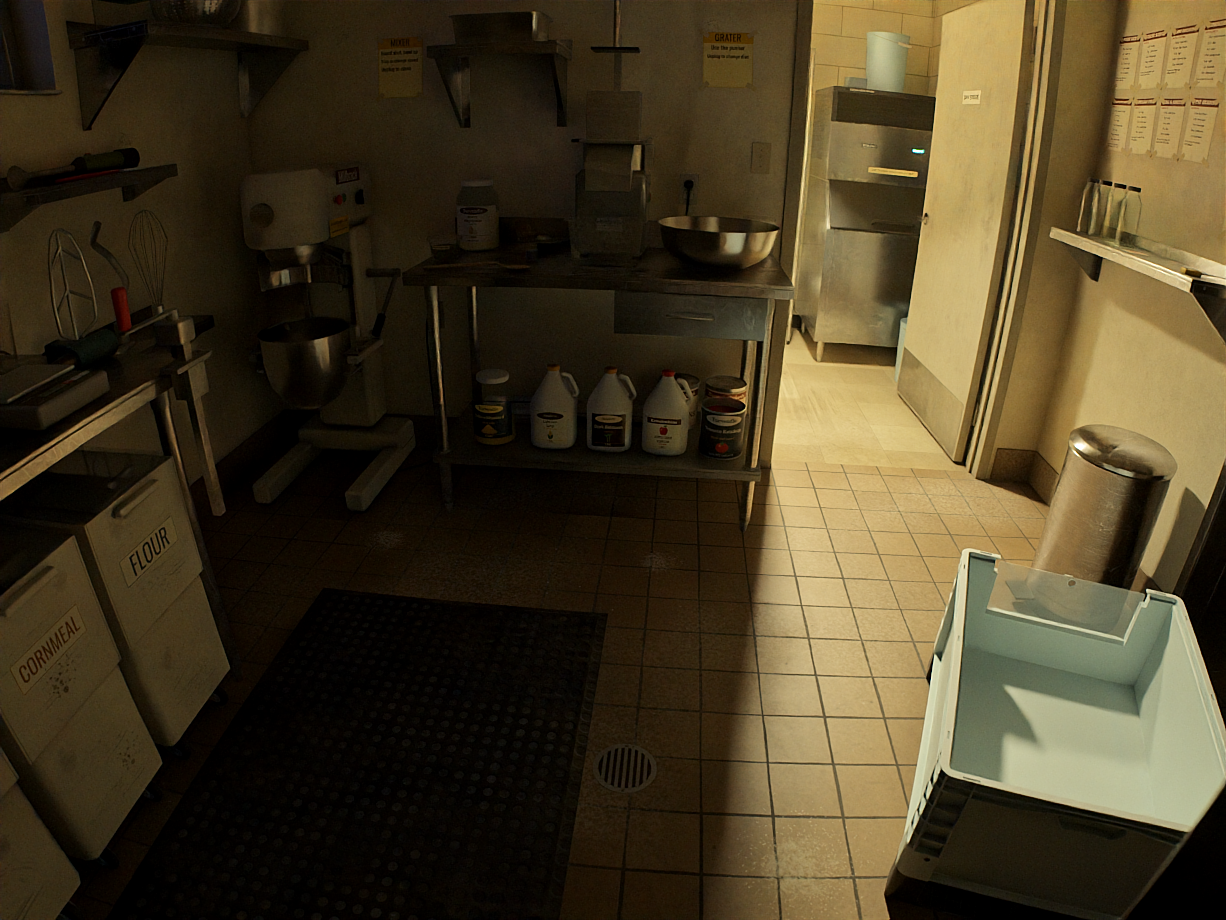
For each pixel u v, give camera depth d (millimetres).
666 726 1736
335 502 2690
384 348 2976
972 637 1822
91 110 1675
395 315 2908
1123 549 1885
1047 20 2210
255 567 2275
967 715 1609
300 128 2588
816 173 4319
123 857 1249
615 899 1301
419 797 1507
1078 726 1548
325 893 1250
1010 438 2917
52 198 1450
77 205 1741
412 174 2649
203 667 1570
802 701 1816
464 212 2479
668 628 2084
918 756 1632
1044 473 2834
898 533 2584
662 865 1376
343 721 1697
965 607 1555
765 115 2460
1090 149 2366
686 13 2322
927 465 3112
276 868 1286
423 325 2918
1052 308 2657
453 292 2848
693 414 2752
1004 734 1545
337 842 1365
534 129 2547
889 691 1843
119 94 1823
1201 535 1791
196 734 1601
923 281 3530
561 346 2913
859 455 3188
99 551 1213
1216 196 1719
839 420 3555
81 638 1154
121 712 1260
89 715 1162
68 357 1294
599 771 1599
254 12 2108
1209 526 1759
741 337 2222
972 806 1138
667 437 2504
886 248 4002
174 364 1351
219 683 1774
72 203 1719
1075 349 2616
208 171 2372
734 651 1996
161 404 1424
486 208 2478
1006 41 2458
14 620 985
